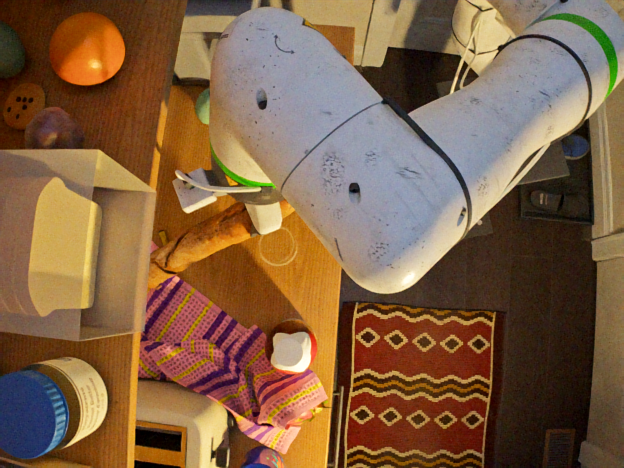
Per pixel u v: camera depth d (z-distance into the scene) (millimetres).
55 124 389
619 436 1481
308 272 884
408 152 302
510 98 369
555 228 1811
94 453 392
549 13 492
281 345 683
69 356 403
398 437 1706
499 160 337
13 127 421
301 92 298
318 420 851
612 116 1688
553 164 1094
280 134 305
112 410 397
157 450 659
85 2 446
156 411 667
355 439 1701
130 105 431
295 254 887
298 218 896
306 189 311
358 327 1751
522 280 1785
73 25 370
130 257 413
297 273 883
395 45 1870
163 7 445
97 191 421
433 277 1785
